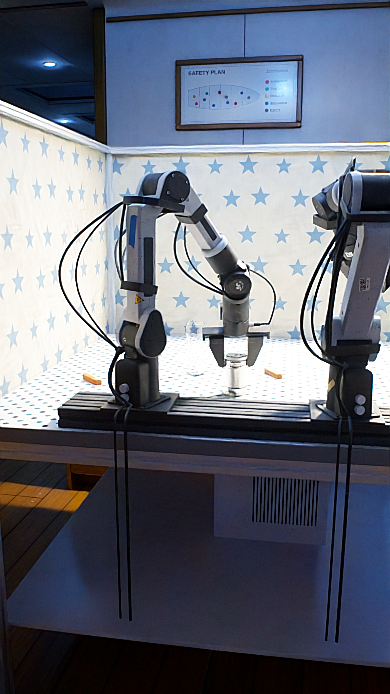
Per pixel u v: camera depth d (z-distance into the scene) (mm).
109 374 1115
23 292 1417
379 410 1092
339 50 2460
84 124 5670
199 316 2066
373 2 2386
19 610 1320
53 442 1122
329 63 2478
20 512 2263
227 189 1965
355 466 1049
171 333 2094
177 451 1086
